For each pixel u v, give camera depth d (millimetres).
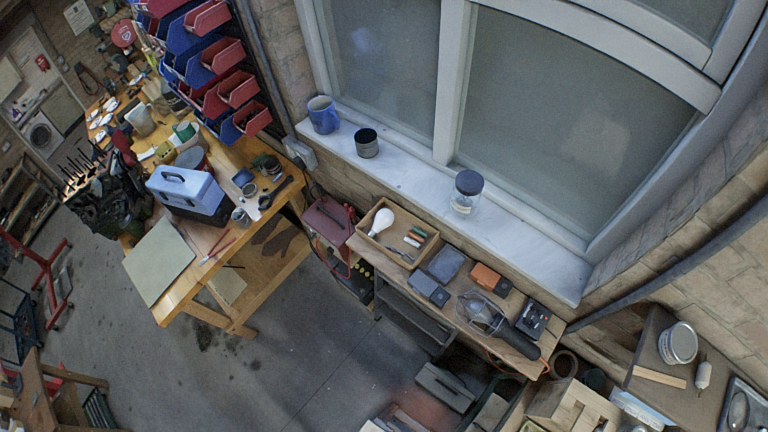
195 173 983
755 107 193
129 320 1755
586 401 583
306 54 794
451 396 1315
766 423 249
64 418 931
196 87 804
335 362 1660
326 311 1821
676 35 246
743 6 147
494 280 767
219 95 874
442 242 859
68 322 1695
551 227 684
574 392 598
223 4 631
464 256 823
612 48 319
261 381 1593
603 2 289
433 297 752
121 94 1881
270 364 1649
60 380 1395
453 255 836
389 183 794
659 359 388
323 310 1824
